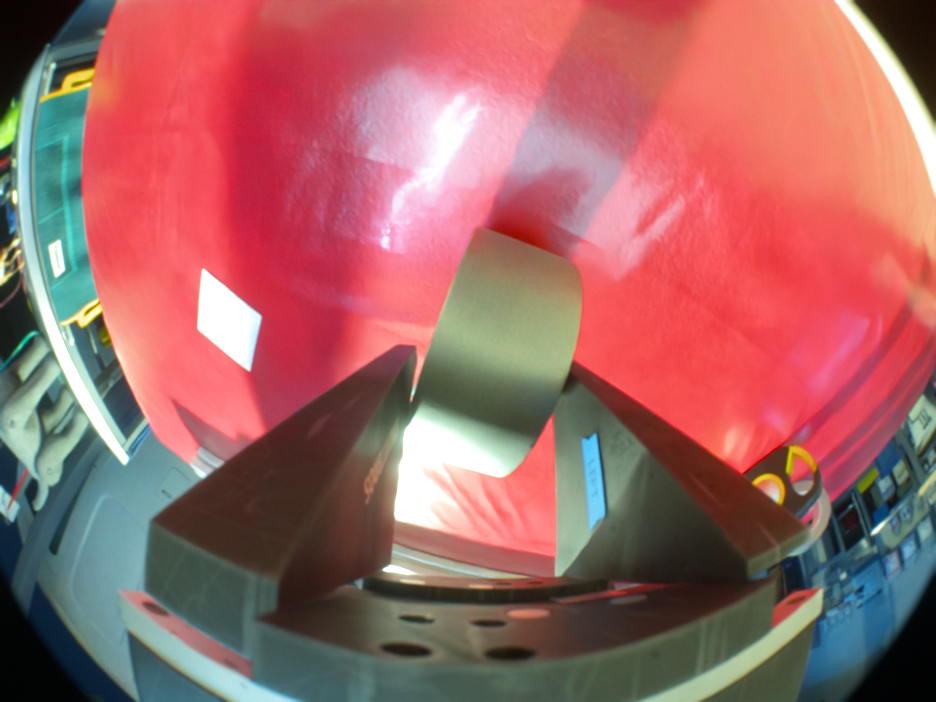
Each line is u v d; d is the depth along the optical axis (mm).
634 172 129
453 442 104
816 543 1563
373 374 78
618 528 54
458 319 92
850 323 127
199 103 120
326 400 60
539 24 93
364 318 202
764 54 60
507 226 157
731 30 61
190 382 297
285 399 268
